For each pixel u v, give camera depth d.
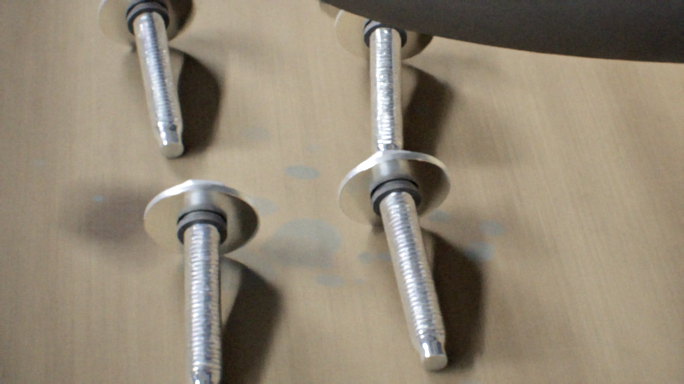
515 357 0.461
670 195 0.520
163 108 0.521
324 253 0.489
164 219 0.469
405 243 0.473
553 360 0.461
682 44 0.275
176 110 0.523
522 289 0.483
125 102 0.539
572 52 0.286
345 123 0.537
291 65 0.560
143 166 0.514
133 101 0.539
